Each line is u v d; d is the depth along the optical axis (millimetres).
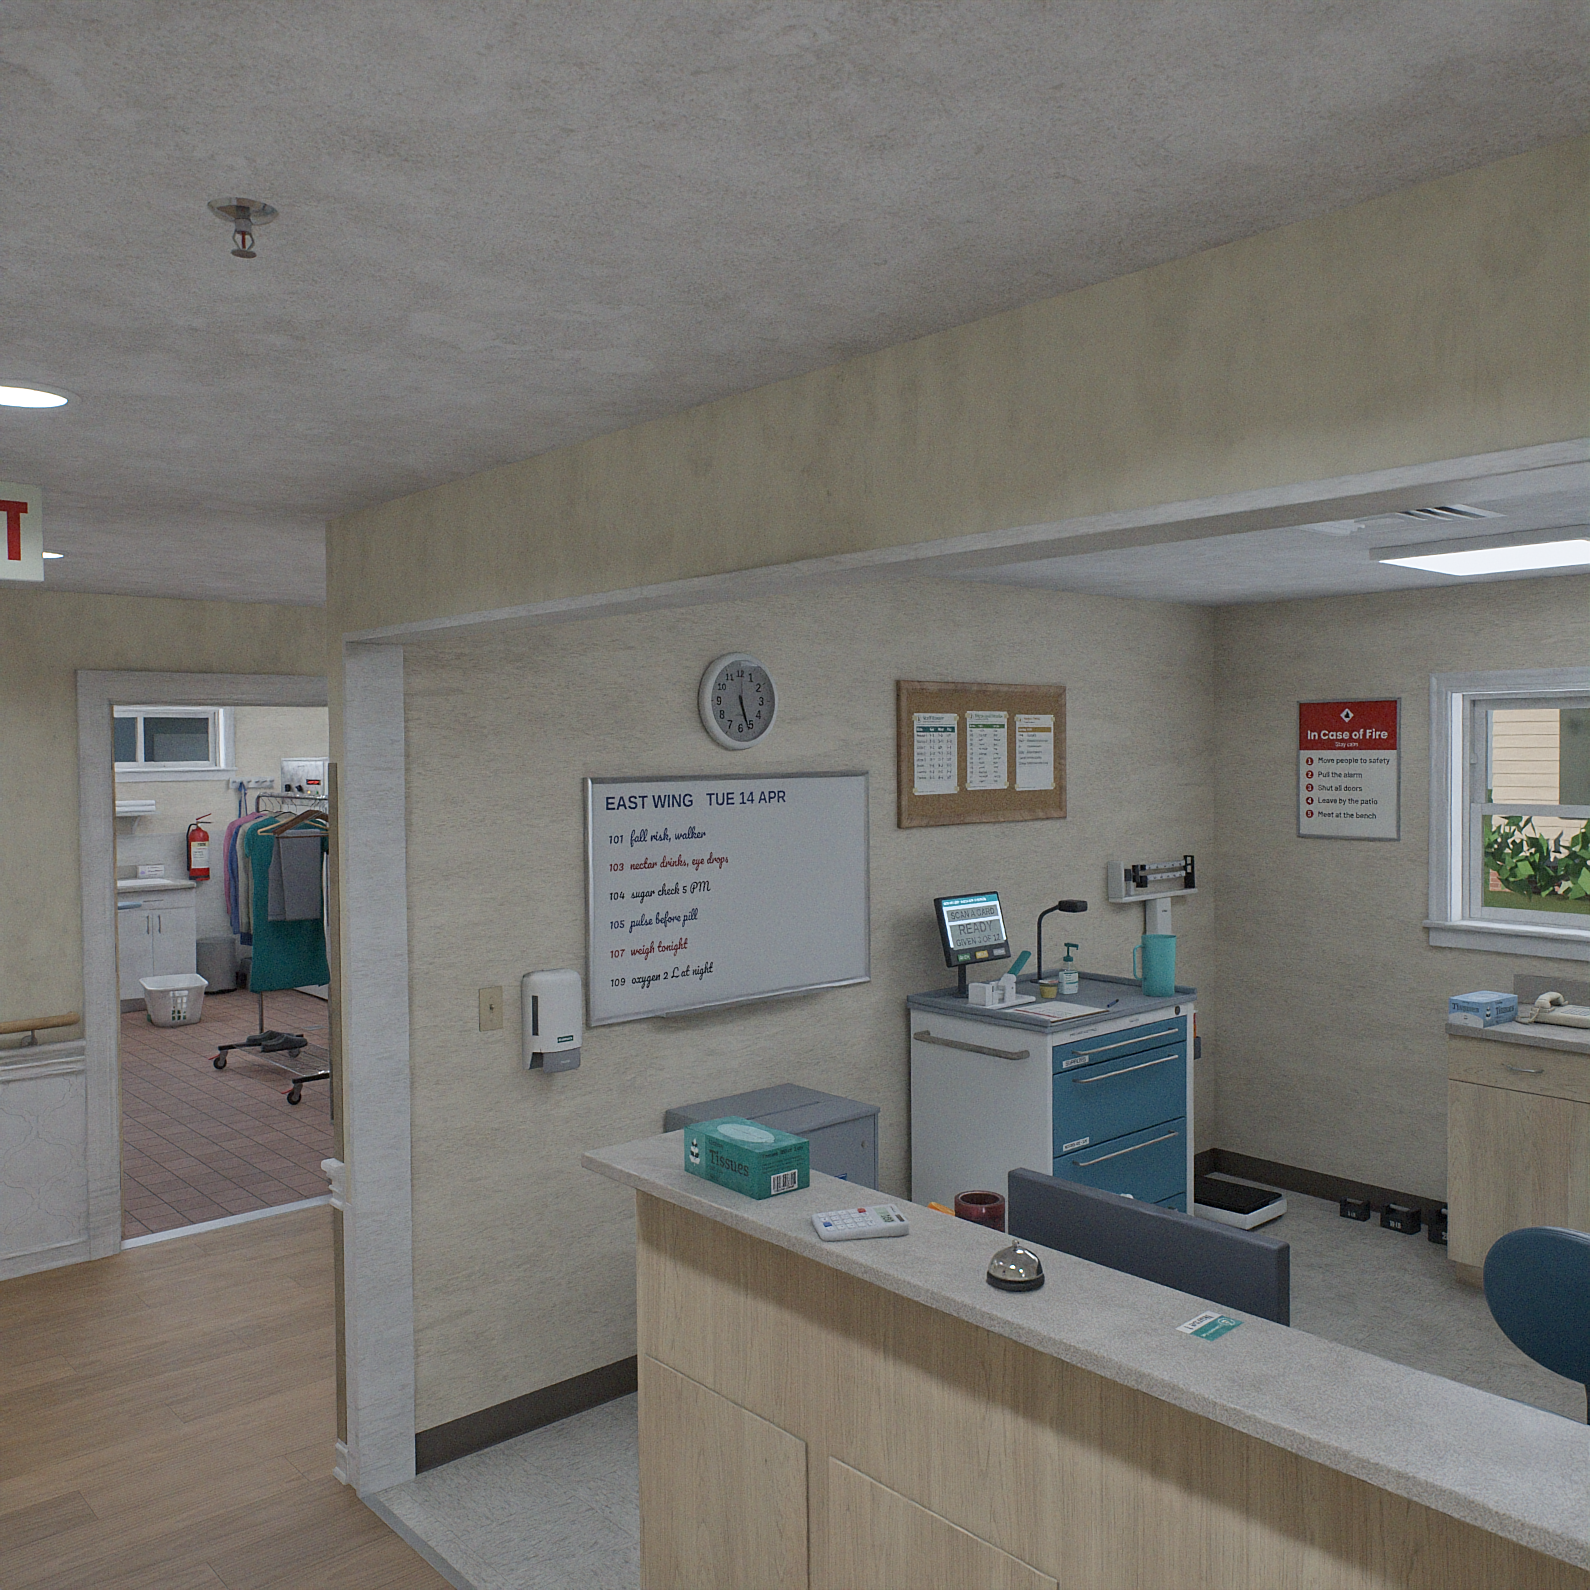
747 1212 2376
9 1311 4655
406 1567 3181
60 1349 4356
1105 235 1588
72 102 1240
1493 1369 4133
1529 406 1375
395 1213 3523
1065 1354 1857
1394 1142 5465
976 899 4784
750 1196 2454
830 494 2129
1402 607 5391
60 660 5039
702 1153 2563
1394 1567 1650
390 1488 3521
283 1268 5020
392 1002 3510
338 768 3500
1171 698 5803
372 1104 3479
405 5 1083
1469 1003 4645
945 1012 4577
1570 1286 2710
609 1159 2688
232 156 1356
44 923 5016
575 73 1195
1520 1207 4561
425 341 1978
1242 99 1254
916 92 1235
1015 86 1226
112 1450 3724
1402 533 3898
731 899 4246
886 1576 2284
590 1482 3541
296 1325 4522
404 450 2701
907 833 4769
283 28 1116
